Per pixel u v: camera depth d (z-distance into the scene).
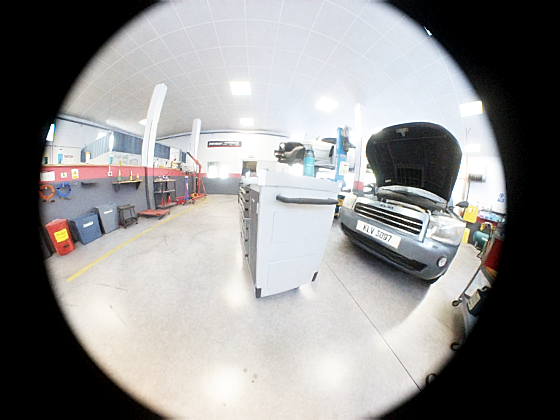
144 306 0.370
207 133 5.294
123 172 1.255
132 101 1.270
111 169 0.933
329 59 1.091
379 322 0.408
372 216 0.988
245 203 1.033
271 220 0.532
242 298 0.742
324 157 3.529
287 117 4.102
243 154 5.981
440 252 0.296
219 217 2.550
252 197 0.679
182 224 1.884
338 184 0.625
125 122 1.972
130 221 1.265
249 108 3.538
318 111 3.273
